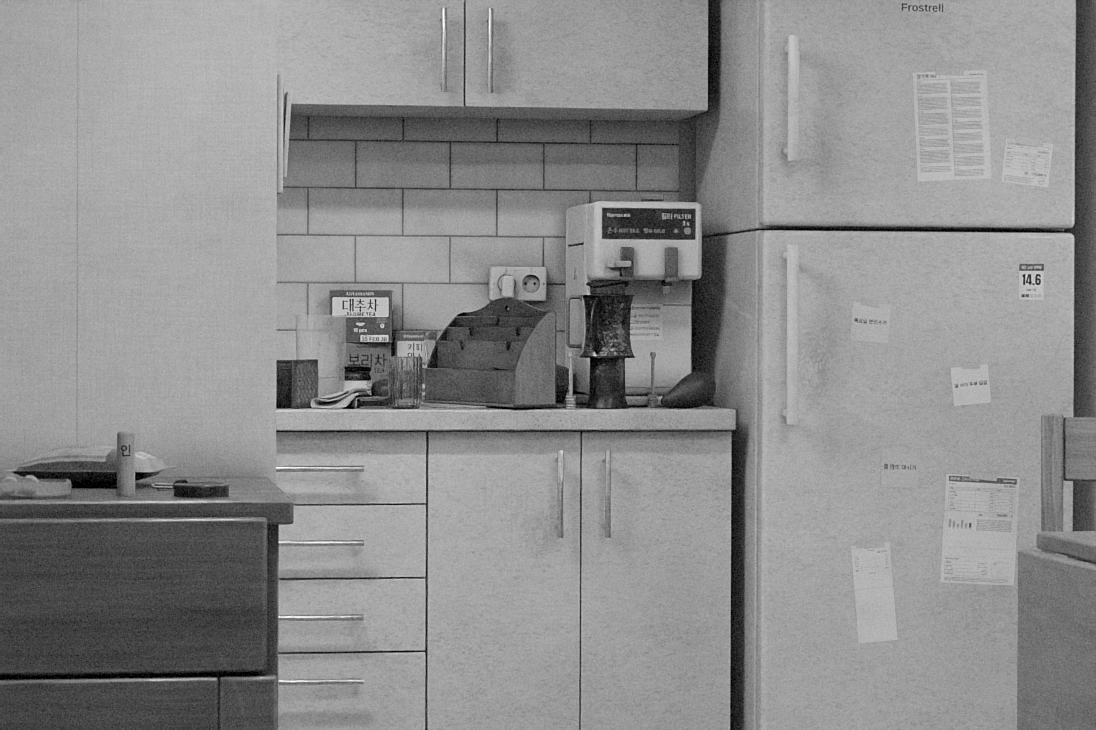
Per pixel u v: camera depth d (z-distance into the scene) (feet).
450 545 18.638
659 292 19.684
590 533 18.771
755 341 18.704
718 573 18.898
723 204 19.671
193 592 8.228
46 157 9.463
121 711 8.202
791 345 18.304
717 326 19.854
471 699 18.669
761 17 18.551
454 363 19.502
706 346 20.213
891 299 18.599
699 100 19.652
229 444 9.561
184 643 8.226
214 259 9.547
